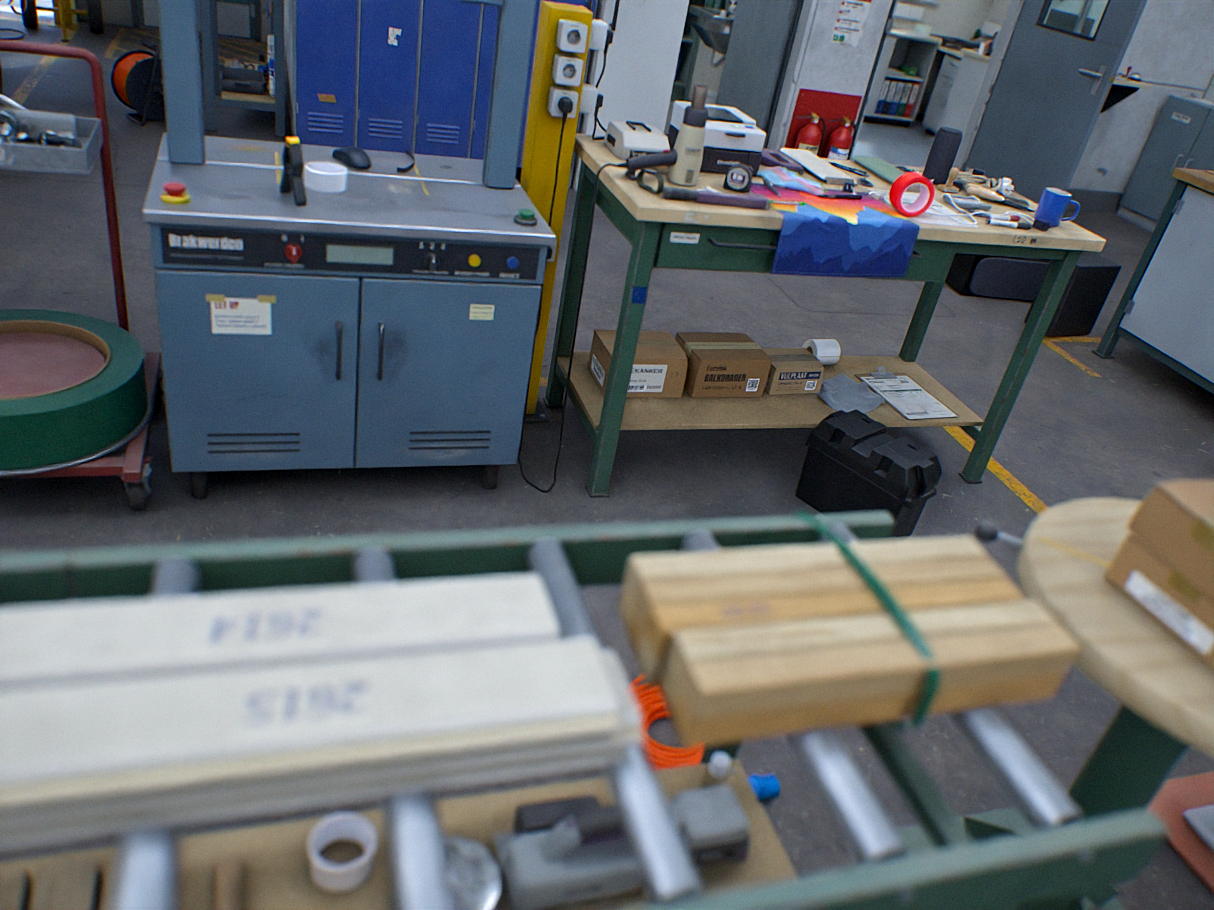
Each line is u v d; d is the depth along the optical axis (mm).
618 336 2593
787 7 5980
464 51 4892
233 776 837
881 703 1083
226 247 2146
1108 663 1280
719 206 2445
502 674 972
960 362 4245
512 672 977
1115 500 1666
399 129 5006
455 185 2549
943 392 3439
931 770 2141
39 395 2230
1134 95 6867
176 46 2182
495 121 2487
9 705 840
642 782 973
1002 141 6372
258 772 844
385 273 2290
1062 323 4693
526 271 2395
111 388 2311
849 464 2839
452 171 2651
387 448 2556
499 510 2703
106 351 2474
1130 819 1053
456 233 2267
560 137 2641
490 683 959
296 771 857
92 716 845
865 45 6051
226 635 953
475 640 1012
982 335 4587
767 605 1110
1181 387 4448
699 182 2612
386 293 2318
